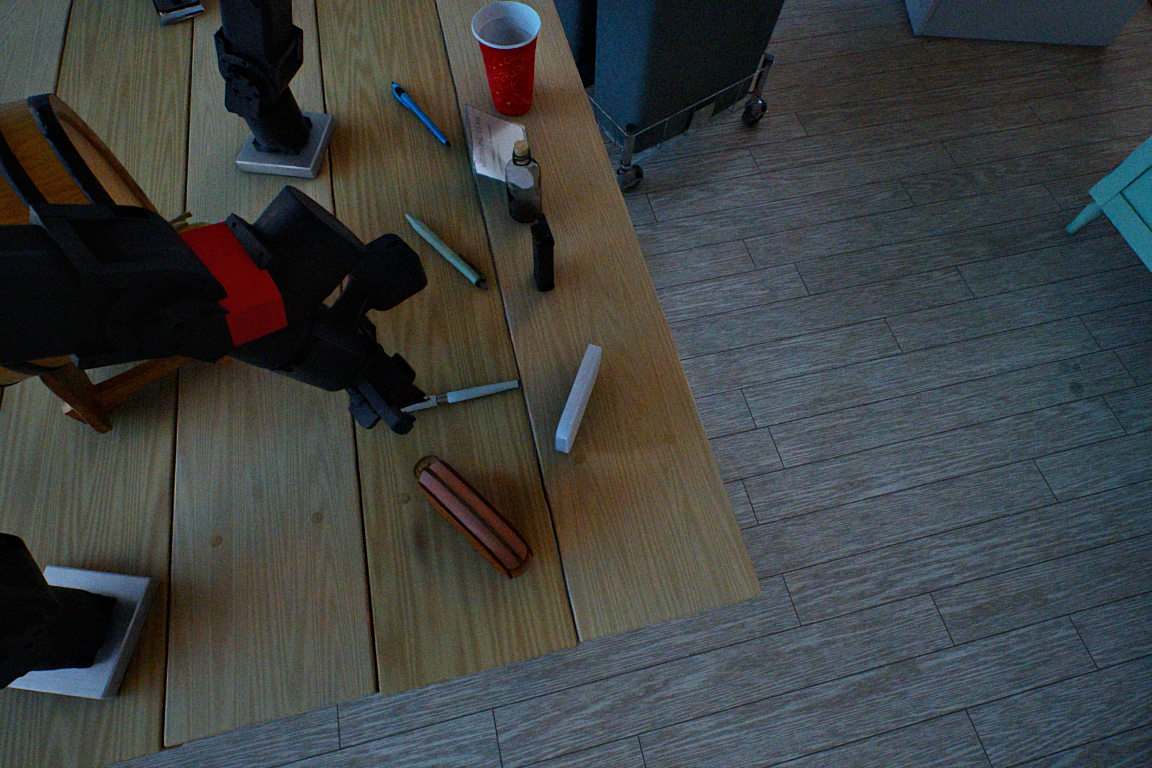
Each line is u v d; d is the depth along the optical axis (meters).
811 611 1.213
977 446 1.369
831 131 1.787
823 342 1.479
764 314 1.511
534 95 0.785
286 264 0.362
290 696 0.486
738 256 1.587
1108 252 1.610
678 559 0.536
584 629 0.510
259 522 0.545
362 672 0.494
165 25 0.834
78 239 0.287
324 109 0.772
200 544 0.536
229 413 0.589
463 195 0.712
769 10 1.407
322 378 0.437
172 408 0.591
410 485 0.562
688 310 1.513
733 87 1.584
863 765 1.101
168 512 0.548
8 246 0.270
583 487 0.563
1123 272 1.583
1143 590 1.240
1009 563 1.259
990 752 1.113
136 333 0.312
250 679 0.491
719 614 1.208
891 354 1.468
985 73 1.906
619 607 0.518
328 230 0.363
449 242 0.682
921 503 1.311
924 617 1.211
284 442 0.577
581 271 0.667
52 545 0.534
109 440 0.576
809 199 1.674
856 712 1.137
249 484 0.560
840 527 1.286
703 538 0.544
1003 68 1.917
